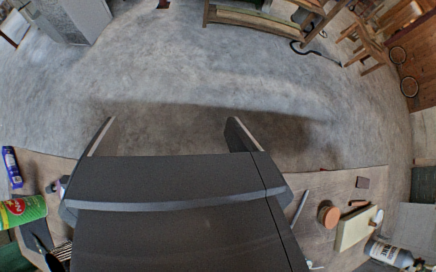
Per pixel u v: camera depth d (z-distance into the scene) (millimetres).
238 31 1403
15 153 228
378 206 389
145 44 1241
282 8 1602
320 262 323
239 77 1315
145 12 1299
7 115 827
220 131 1221
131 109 1144
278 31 1343
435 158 1149
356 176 381
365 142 1481
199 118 1212
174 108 1196
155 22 1293
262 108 1303
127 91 1158
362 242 356
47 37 1067
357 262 342
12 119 853
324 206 349
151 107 1170
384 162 1530
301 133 1328
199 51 1301
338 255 335
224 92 1274
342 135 1416
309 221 336
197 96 1236
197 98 1233
